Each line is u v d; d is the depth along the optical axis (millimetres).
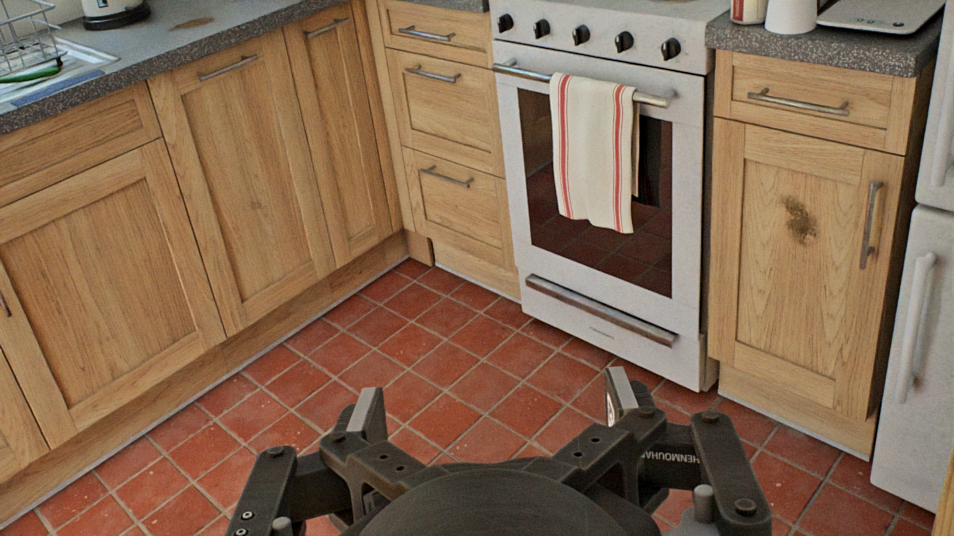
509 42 1985
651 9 1682
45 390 1939
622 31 1710
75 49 2024
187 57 1946
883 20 1398
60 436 1995
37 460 2035
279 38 2162
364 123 2448
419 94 2343
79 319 1964
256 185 2234
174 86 1982
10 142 1746
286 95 2222
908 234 1577
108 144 1901
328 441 250
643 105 1751
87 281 1955
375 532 164
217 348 2343
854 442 1836
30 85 1839
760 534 188
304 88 2259
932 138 1343
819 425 1886
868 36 1397
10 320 1839
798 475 1823
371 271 2714
